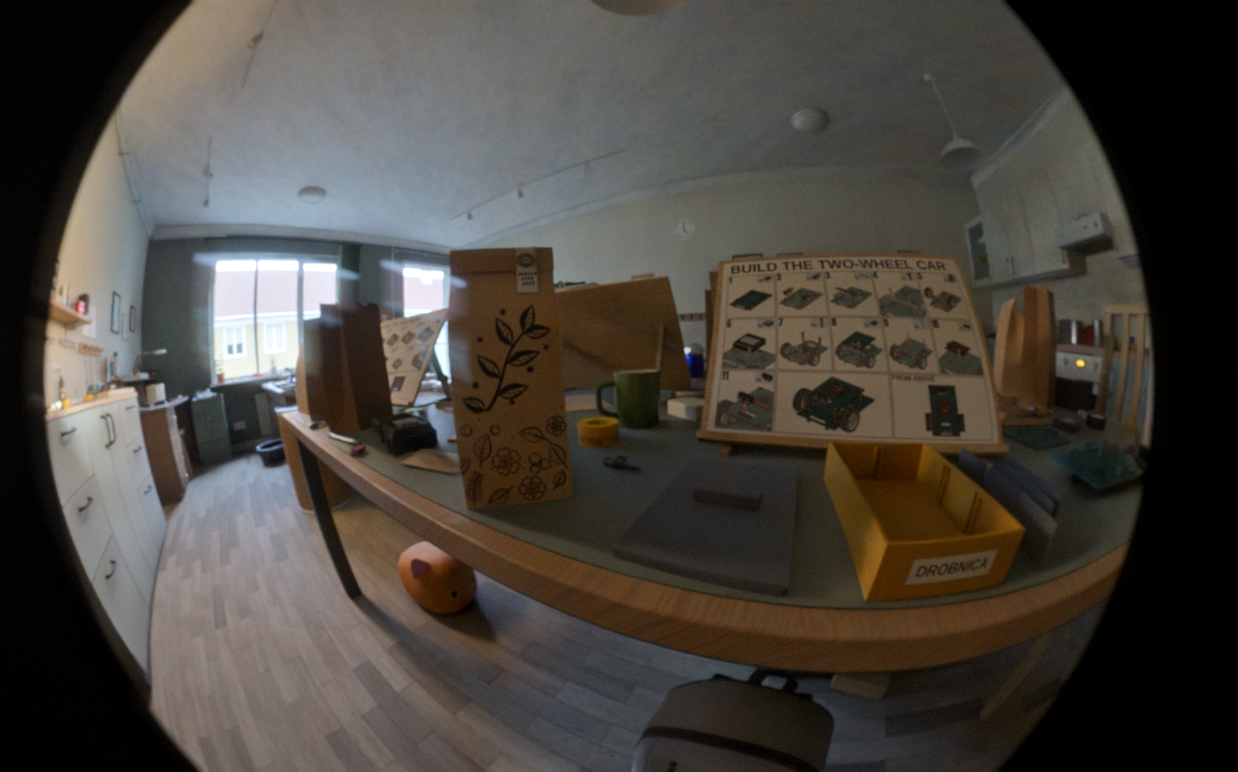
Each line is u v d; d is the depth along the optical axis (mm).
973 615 68
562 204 3928
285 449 1376
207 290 1873
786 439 353
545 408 298
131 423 459
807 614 130
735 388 427
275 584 780
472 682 630
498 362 284
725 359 452
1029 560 64
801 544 194
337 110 1328
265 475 1836
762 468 318
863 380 336
